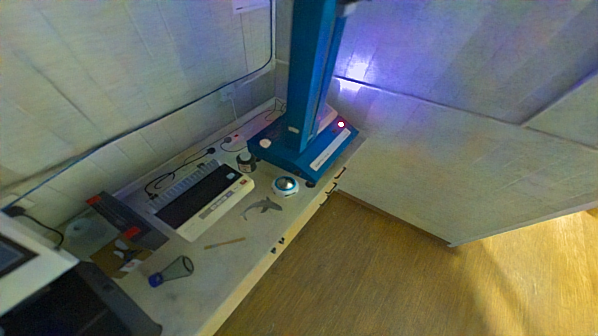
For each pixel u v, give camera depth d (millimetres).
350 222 1875
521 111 859
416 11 804
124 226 767
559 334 1421
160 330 676
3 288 461
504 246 1798
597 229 1942
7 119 580
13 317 554
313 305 1464
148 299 755
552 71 733
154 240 811
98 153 819
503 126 930
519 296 1558
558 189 1001
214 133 1260
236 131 1349
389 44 930
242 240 901
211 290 782
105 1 595
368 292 1530
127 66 726
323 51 627
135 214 828
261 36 1116
